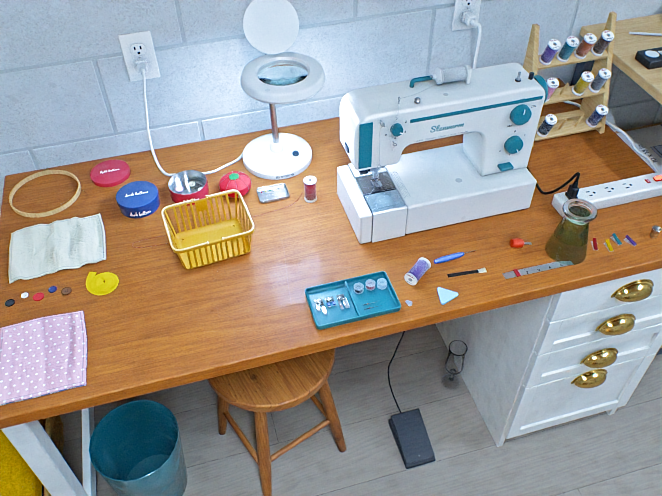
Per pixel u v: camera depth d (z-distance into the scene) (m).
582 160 1.555
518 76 1.260
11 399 1.110
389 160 1.277
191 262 1.333
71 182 1.529
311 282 1.294
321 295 1.266
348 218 1.409
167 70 1.488
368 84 1.667
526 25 1.676
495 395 1.771
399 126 1.210
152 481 1.559
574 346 1.506
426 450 1.803
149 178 1.535
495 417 1.805
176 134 1.613
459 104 1.227
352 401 1.950
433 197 1.341
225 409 1.763
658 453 1.817
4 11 1.304
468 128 1.276
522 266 1.315
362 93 1.246
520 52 1.730
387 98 1.232
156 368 1.156
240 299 1.266
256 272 1.316
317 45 1.550
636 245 1.351
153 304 1.261
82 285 1.299
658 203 1.442
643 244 1.353
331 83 1.634
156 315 1.242
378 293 1.267
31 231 1.399
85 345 1.188
